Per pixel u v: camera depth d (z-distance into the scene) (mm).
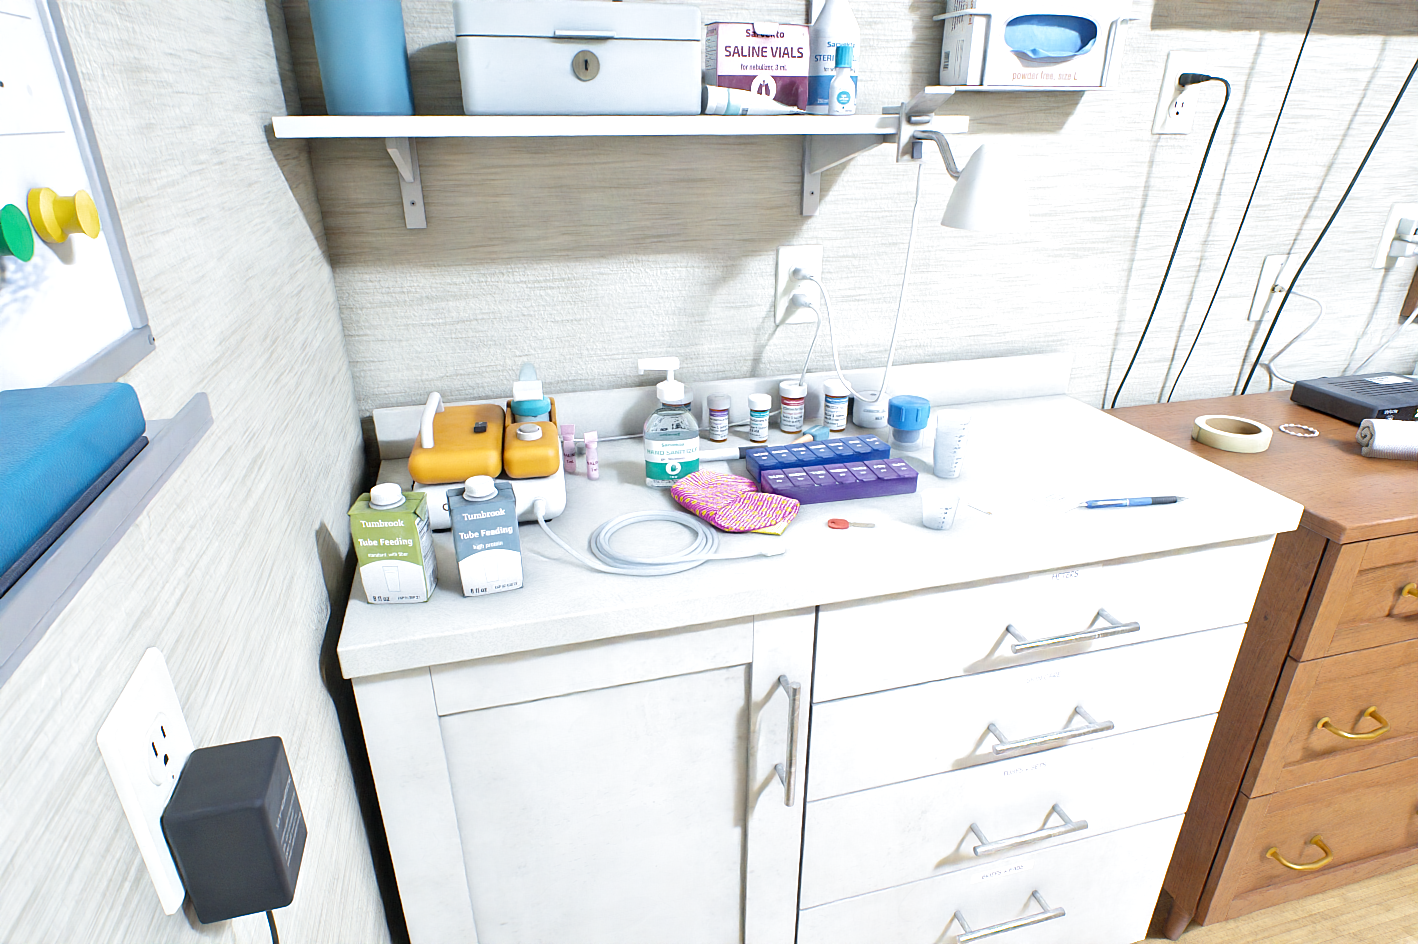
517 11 795
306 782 663
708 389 1196
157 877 388
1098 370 1416
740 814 978
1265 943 1431
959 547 889
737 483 1030
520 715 836
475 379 1136
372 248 1035
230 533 550
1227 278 1411
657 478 1012
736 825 984
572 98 838
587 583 821
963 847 1107
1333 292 1487
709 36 951
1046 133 1215
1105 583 975
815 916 1081
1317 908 1494
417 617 766
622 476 1062
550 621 767
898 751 996
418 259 1054
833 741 960
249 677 556
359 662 731
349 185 1000
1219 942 1433
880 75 1117
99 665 362
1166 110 1247
